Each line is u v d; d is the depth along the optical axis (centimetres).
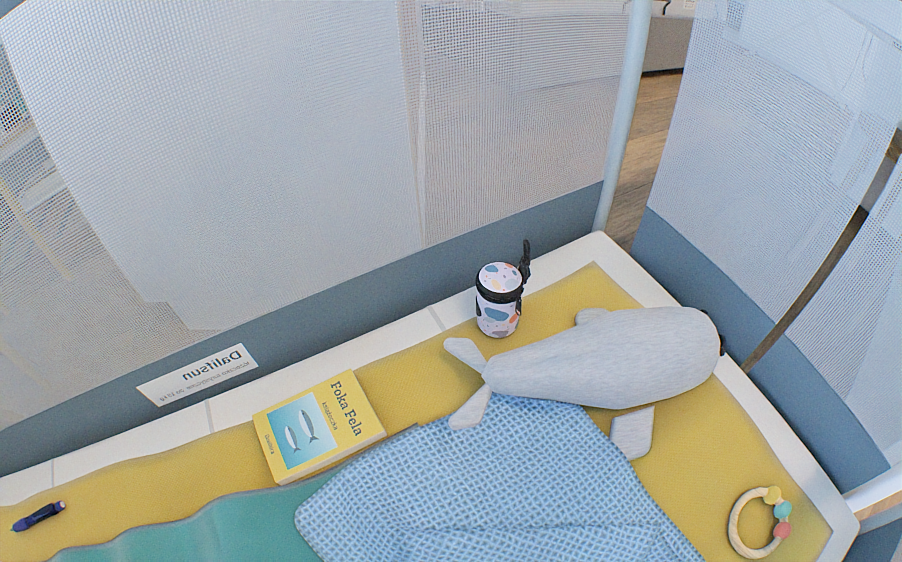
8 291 20.8
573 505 30.4
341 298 43.2
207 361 38.8
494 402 38.8
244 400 39.8
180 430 36.7
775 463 30.2
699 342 32.1
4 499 24.3
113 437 35.0
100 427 35.6
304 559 26.6
